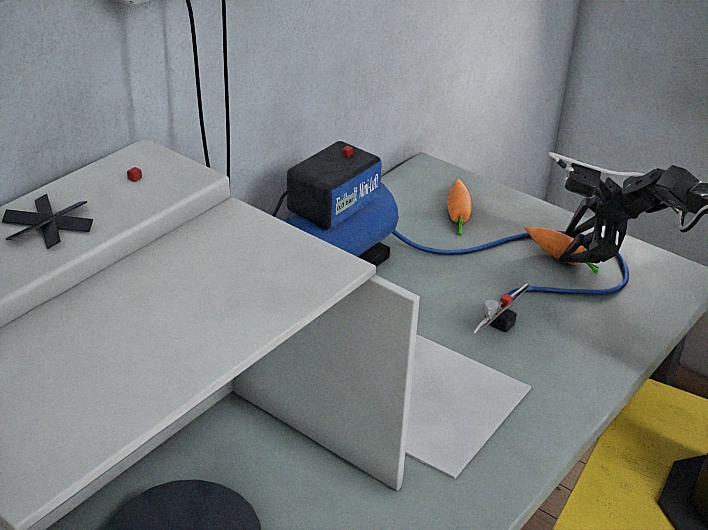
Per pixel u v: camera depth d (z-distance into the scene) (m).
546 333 1.538
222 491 1.243
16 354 0.988
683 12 2.184
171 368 0.979
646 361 1.493
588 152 2.491
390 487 1.279
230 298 1.071
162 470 1.289
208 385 0.961
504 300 1.529
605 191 1.573
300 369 1.286
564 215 1.809
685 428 1.562
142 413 0.928
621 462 1.500
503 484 1.289
